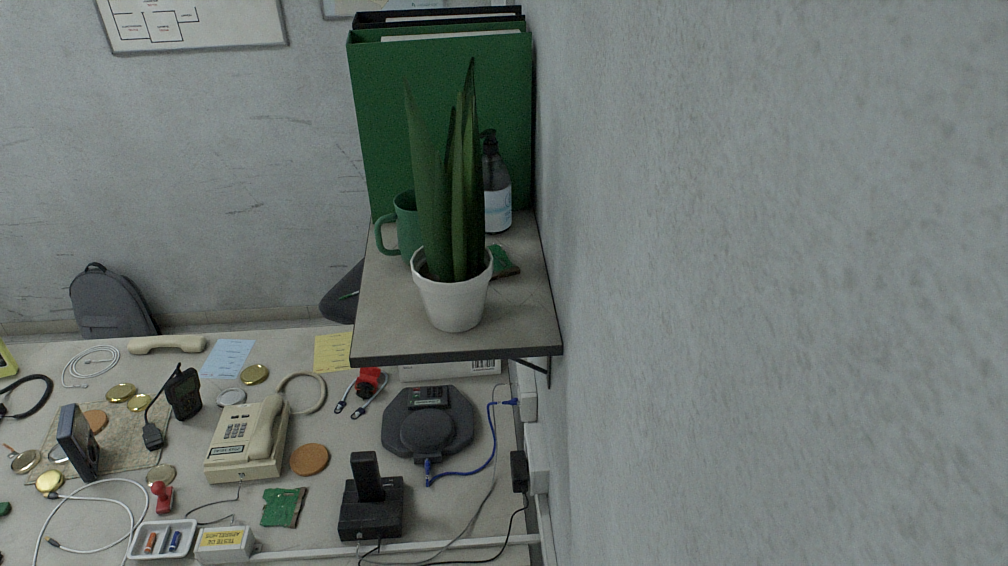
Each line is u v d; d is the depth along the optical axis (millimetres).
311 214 2724
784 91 264
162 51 2284
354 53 1025
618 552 646
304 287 2943
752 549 321
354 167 2611
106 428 1570
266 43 2294
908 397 198
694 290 385
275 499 1409
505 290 1049
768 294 289
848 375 230
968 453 175
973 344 171
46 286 2847
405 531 1349
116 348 1798
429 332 975
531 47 1058
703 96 353
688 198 386
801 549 271
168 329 2999
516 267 1081
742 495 330
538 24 1027
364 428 1563
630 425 566
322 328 1847
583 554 876
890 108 199
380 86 1061
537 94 1094
